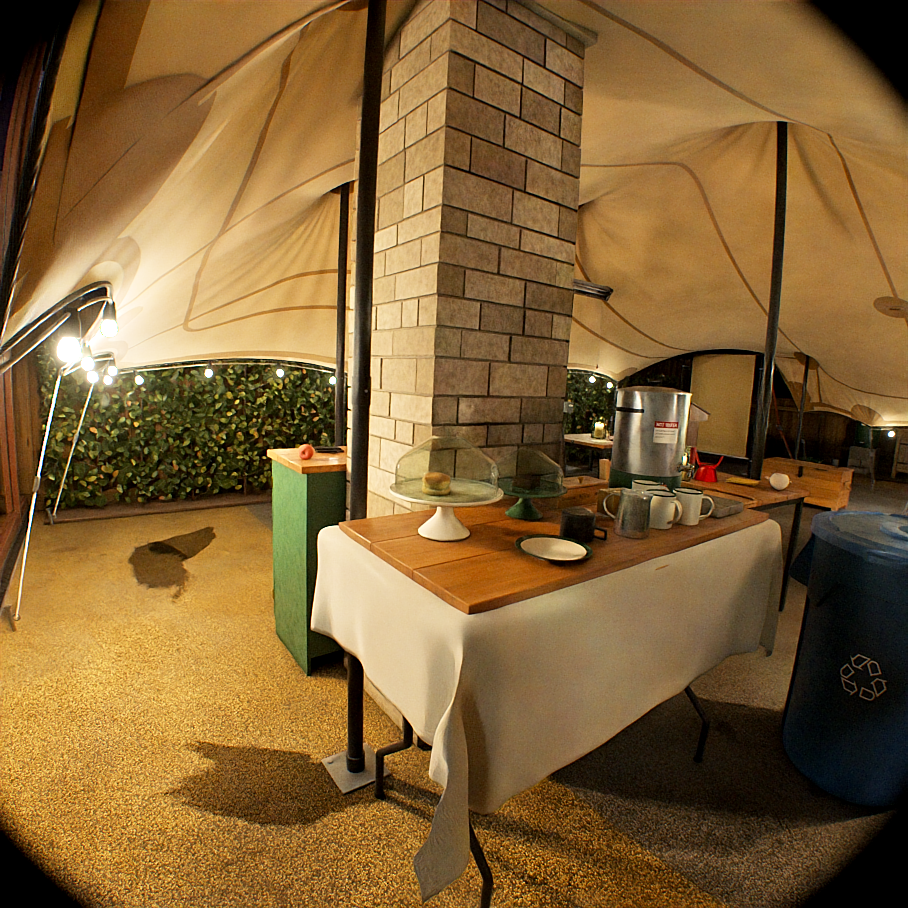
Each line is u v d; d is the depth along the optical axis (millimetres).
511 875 1205
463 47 1375
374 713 1860
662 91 2118
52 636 2159
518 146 1551
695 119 2578
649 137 2926
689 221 4434
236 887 1110
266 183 1876
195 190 1315
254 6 648
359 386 1363
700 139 3457
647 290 5405
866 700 1335
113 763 1468
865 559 1314
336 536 1235
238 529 3913
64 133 528
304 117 1612
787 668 2207
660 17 1373
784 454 9419
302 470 1926
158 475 4560
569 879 1191
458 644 813
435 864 785
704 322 5828
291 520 2112
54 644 2097
